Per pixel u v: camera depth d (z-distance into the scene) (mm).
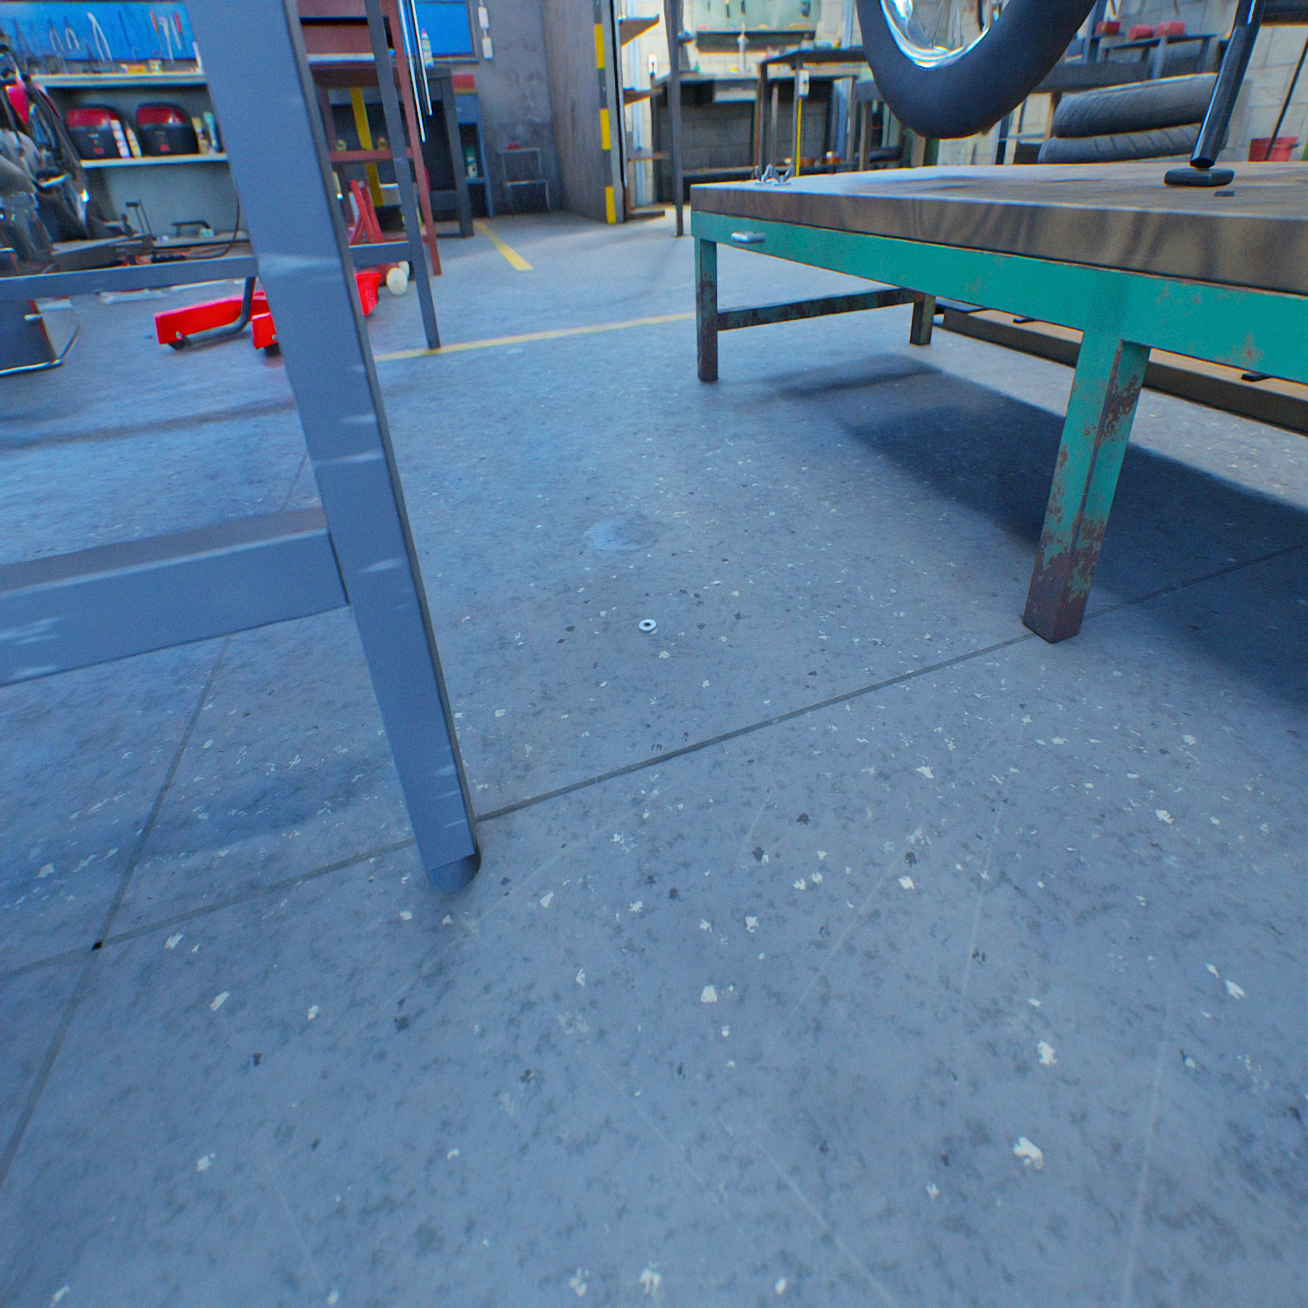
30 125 3639
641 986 402
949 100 994
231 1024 397
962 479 975
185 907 463
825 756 546
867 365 1504
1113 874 446
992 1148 329
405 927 442
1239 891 432
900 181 1017
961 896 439
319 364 313
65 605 315
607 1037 380
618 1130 343
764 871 462
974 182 887
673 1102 352
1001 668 625
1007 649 647
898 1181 321
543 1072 367
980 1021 377
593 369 1605
